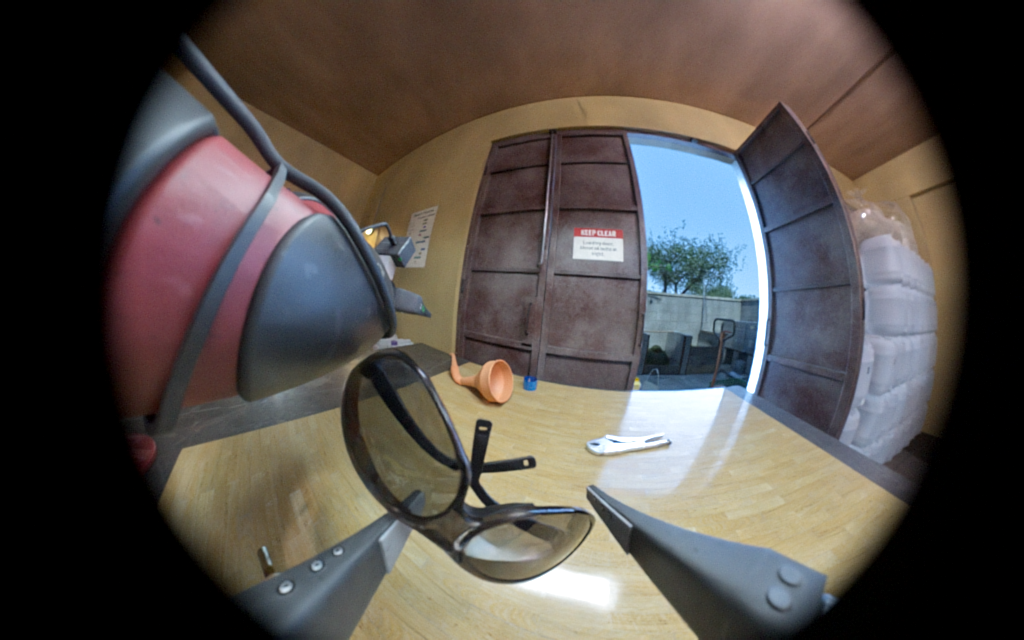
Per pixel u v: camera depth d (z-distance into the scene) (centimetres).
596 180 101.6
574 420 43.8
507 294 112.0
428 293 125.5
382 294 7.0
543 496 17.7
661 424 35.6
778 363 37.6
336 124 78.2
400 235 148.4
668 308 342.9
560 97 110.2
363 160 162.5
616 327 91.3
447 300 118.7
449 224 126.0
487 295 116.1
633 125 89.2
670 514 8.7
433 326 121.1
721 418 28.0
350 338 5.1
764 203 48.9
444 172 138.9
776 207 39.7
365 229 16.2
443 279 121.7
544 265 103.6
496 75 85.7
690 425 30.9
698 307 316.6
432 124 137.6
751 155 45.9
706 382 191.5
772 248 49.0
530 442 33.6
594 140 104.1
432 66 63.4
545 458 28.1
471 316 118.5
